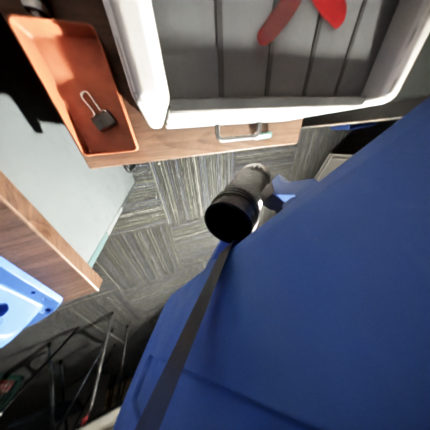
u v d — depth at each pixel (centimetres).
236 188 7.8
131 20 8.2
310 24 13.9
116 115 23.6
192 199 103.5
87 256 27.9
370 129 132.7
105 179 44.8
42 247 19.7
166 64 11.8
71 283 24.2
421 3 14.6
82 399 159.1
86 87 20.9
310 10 13.3
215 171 98.6
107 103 22.6
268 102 15.4
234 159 99.1
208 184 101.9
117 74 21.5
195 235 122.5
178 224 110.4
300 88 16.7
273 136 36.1
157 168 84.4
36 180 21.3
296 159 119.3
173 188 94.2
